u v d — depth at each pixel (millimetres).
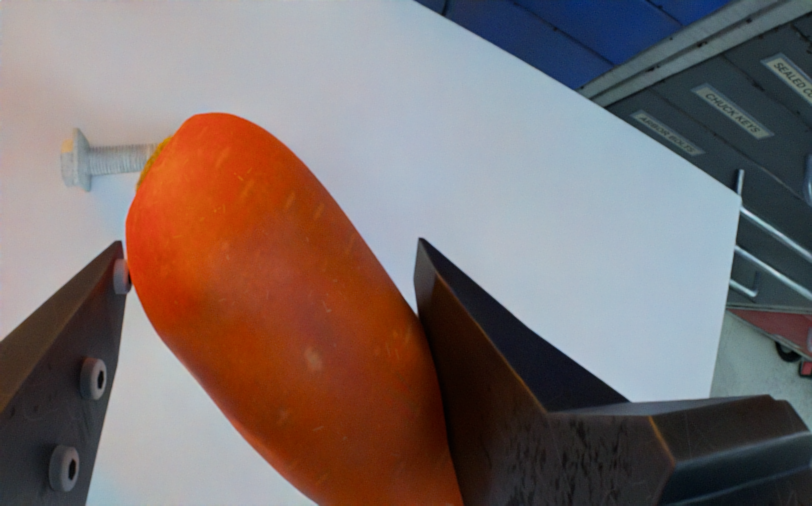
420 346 118
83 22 280
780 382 1440
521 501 87
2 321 265
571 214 341
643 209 354
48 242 272
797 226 652
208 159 102
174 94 290
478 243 326
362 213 311
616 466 65
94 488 272
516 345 94
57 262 273
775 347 1439
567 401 82
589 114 347
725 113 504
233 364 101
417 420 111
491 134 330
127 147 271
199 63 294
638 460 61
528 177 335
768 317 1103
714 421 60
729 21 393
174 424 283
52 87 275
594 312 342
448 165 323
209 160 102
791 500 59
